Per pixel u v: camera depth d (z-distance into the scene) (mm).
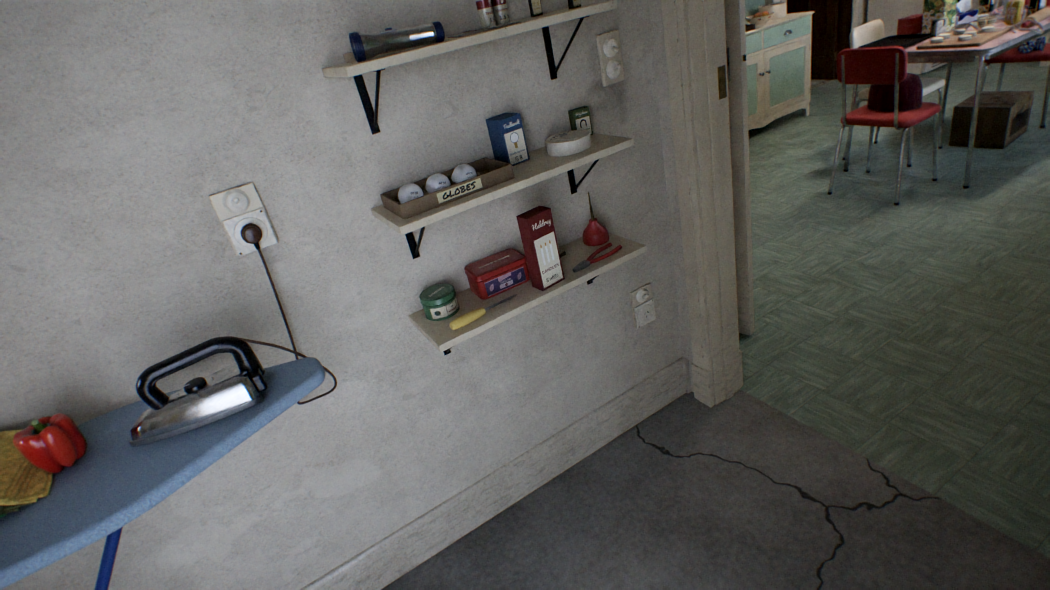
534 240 1380
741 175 2072
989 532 1454
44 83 981
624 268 1827
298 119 1205
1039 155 3373
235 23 1098
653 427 2028
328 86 1216
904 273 2566
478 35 1140
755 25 4613
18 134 983
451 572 1670
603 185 1683
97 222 1077
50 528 865
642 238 1829
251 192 1189
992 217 2847
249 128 1162
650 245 1857
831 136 4441
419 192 1237
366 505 1579
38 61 969
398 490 1621
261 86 1151
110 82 1027
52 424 981
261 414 1029
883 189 3394
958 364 1999
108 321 1133
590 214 1690
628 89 1628
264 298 1275
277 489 1427
